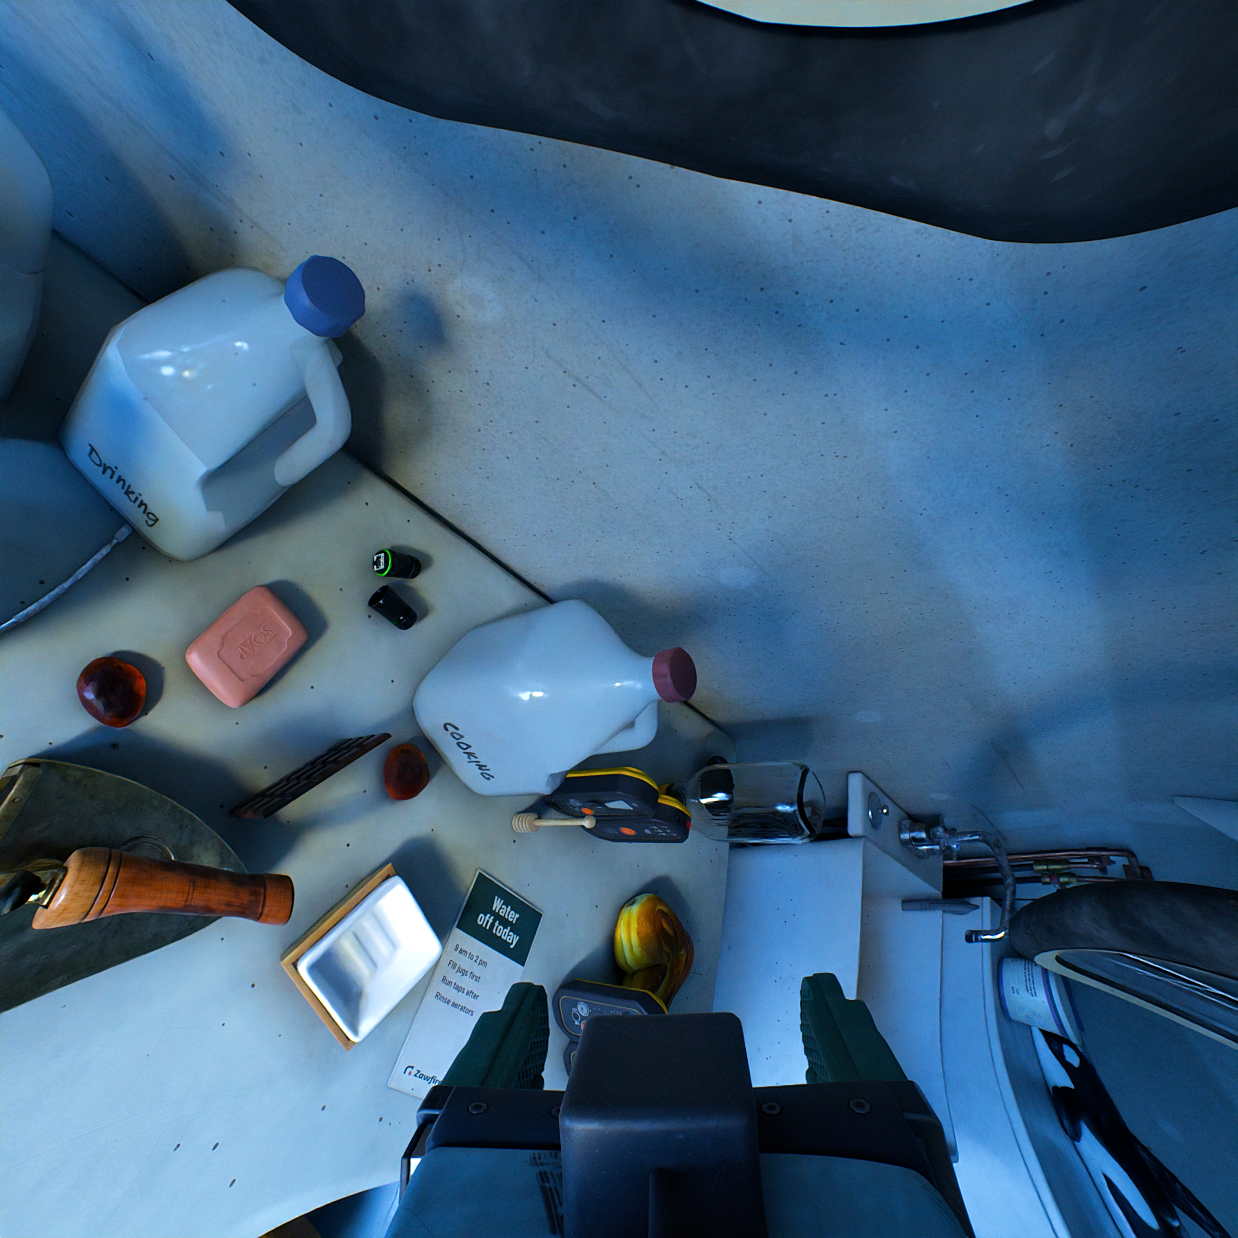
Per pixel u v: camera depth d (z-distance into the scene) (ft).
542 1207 0.328
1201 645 2.250
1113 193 0.218
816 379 1.639
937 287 1.354
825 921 3.564
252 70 1.218
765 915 3.823
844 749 3.662
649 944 2.528
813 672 2.957
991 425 1.641
